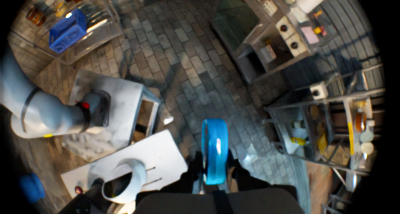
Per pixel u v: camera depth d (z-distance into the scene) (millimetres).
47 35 796
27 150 869
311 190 1195
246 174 90
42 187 803
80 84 538
